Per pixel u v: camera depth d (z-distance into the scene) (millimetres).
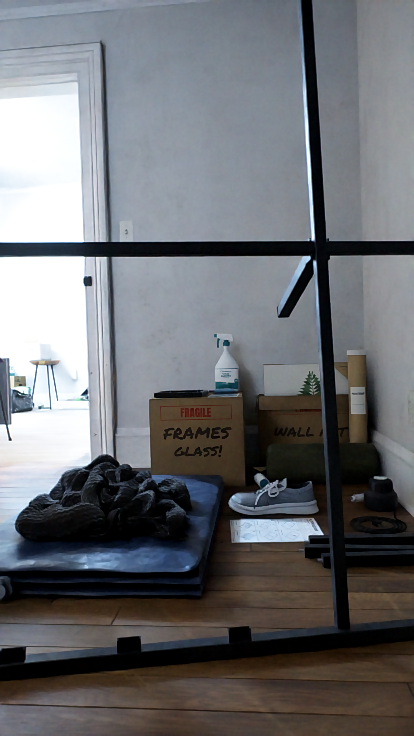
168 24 2598
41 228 6493
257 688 851
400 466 1888
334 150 2540
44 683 881
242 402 2171
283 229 2571
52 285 6498
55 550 1299
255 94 2568
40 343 6162
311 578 1265
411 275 1767
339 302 2556
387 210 2052
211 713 794
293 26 2544
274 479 2154
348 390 2324
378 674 879
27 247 965
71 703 827
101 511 1407
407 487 1807
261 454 2428
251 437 2588
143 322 2646
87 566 1203
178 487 1634
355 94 2525
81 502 1407
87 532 1376
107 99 2635
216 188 2596
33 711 811
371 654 938
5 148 5296
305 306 2571
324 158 2545
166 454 2197
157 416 2196
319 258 1029
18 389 5868
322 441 2400
